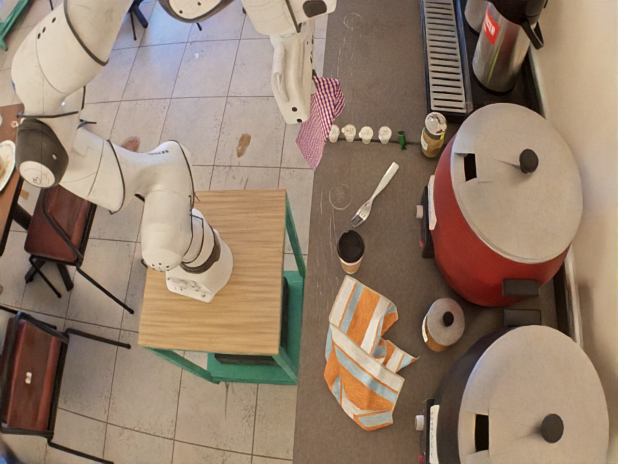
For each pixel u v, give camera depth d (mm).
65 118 592
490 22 936
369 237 1046
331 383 911
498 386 619
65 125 592
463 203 747
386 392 909
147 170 805
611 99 743
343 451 872
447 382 726
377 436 881
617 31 701
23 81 485
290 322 1748
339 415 900
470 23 1146
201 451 1703
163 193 837
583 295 856
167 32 2600
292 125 2275
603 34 758
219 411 1765
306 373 935
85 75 507
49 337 1297
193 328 1128
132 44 2588
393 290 997
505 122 790
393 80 1216
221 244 1145
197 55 2469
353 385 908
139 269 2011
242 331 1123
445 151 859
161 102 2383
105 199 744
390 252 1030
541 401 602
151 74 2471
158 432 1731
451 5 1282
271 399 1782
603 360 747
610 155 754
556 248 709
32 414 1167
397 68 1233
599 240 796
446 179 802
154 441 1716
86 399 1778
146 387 1803
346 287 999
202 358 1850
